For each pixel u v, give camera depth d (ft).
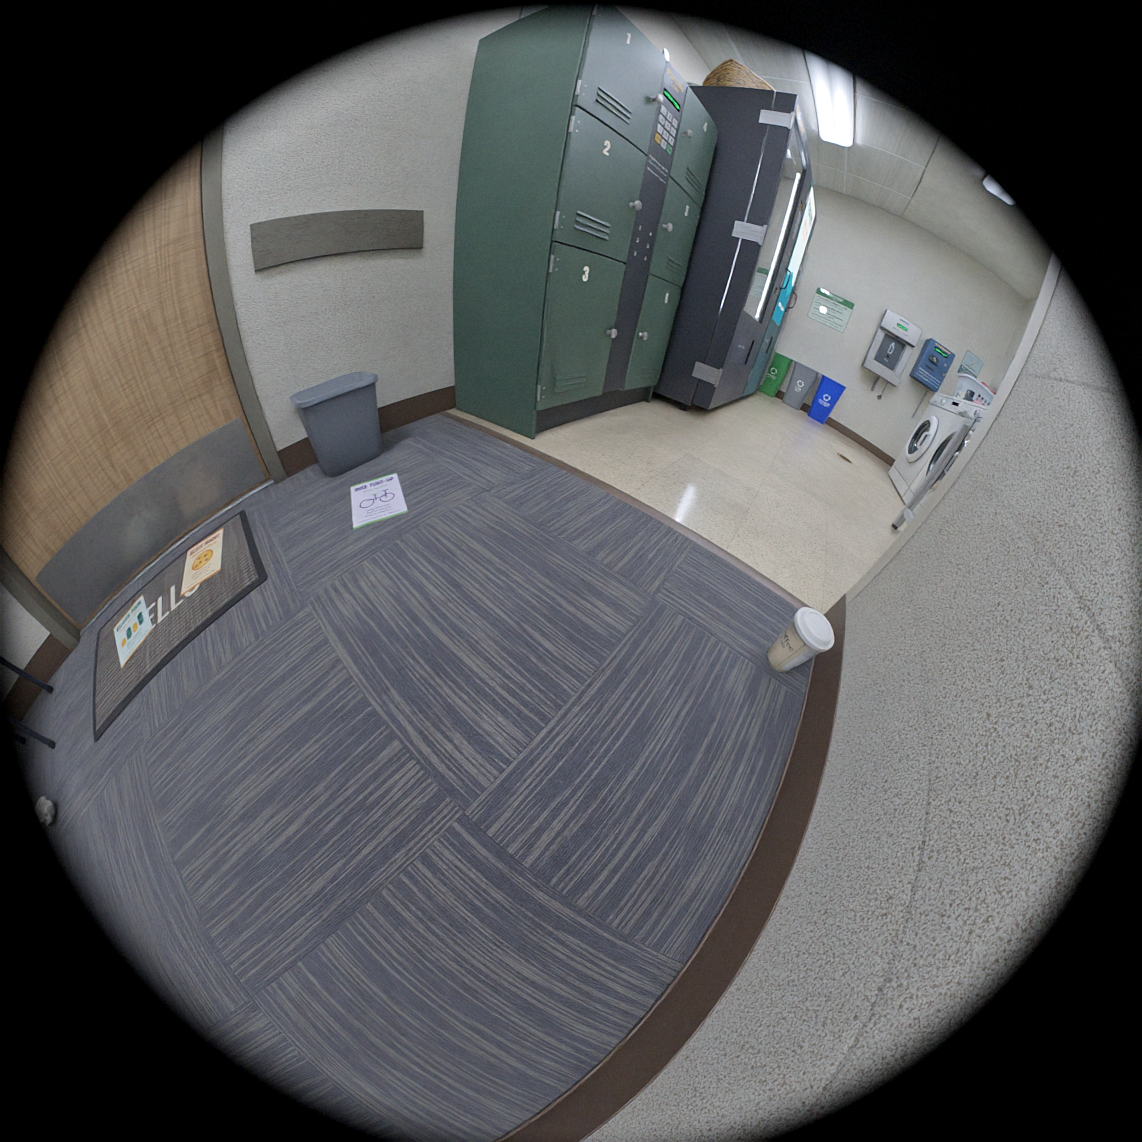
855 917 0.396
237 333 1.230
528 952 0.756
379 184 1.133
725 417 5.314
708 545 2.473
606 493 2.758
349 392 2.093
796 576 2.428
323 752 1.131
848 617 1.693
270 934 0.481
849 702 1.207
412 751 1.245
